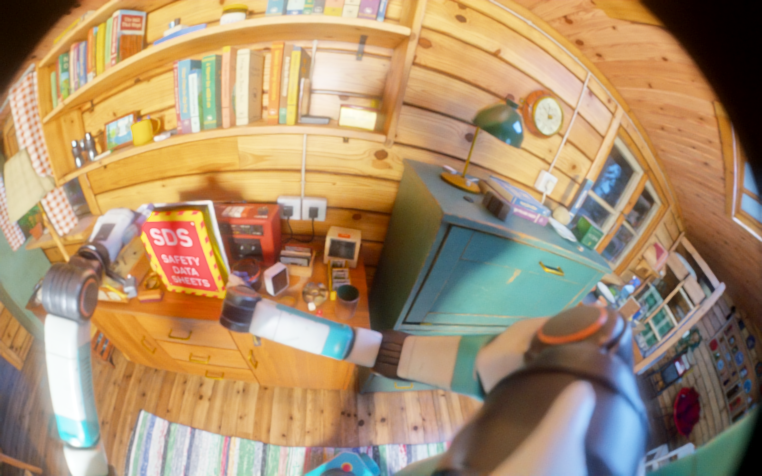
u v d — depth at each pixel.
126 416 0.834
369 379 1.090
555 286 0.608
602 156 0.509
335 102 0.523
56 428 0.495
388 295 0.821
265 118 0.525
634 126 0.317
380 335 0.438
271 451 0.976
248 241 0.670
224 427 1.000
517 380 0.107
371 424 1.163
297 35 0.306
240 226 0.626
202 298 0.640
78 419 0.124
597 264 0.506
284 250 0.770
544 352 0.123
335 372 0.928
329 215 0.846
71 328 0.131
